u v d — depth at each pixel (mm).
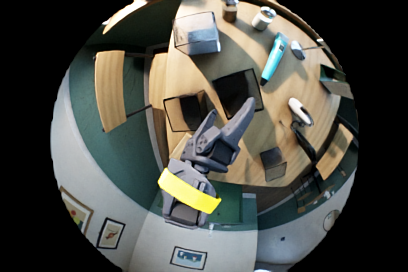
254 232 1094
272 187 1664
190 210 89
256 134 262
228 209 1251
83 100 202
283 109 199
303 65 102
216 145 95
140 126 953
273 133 247
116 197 580
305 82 129
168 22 208
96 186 354
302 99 161
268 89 184
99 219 240
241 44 134
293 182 1495
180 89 227
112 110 294
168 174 89
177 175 97
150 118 1109
